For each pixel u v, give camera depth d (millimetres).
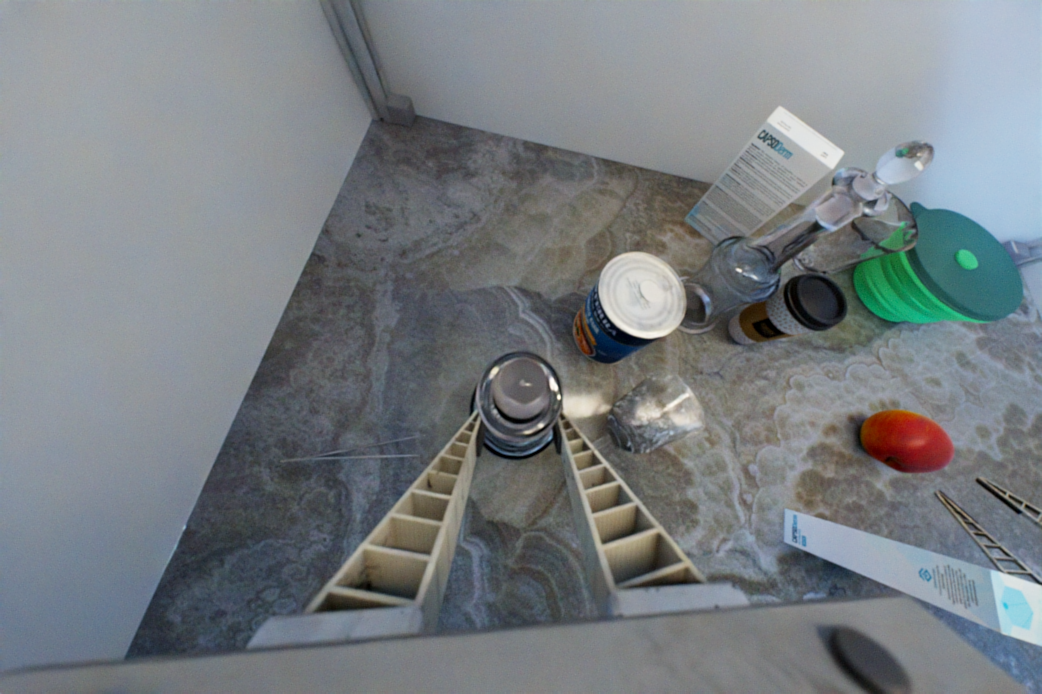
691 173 459
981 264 370
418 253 370
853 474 356
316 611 55
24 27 146
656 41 317
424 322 345
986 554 267
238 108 248
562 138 437
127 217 193
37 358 167
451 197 401
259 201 279
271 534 268
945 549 342
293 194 315
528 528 295
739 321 368
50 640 191
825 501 341
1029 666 316
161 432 232
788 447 355
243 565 259
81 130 168
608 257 404
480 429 130
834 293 300
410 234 377
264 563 261
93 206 178
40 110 154
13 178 150
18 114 148
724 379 372
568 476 108
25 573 176
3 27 140
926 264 355
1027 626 182
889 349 418
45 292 166
